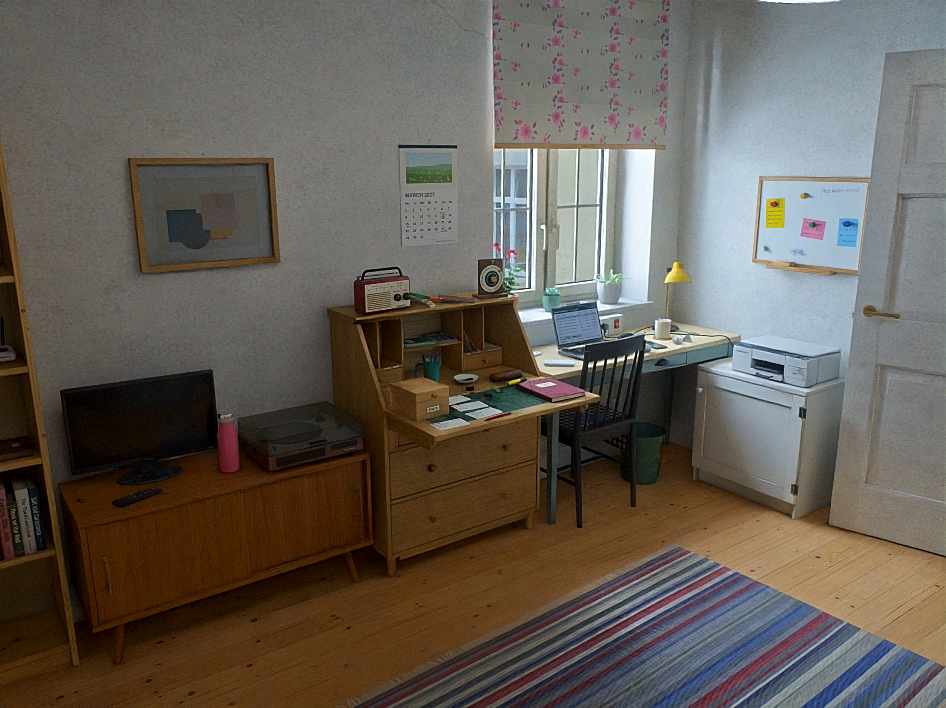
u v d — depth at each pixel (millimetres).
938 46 3205
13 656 2542
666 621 2867
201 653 2699
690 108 4246
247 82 2875
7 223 2263
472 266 3643
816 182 3707
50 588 2795
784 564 3272
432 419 2850
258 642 2759
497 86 3472
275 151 2988
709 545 3436
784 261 3867
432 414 2864
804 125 3728
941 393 3211
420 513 3171
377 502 3123
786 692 2482
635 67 3947
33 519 2485
